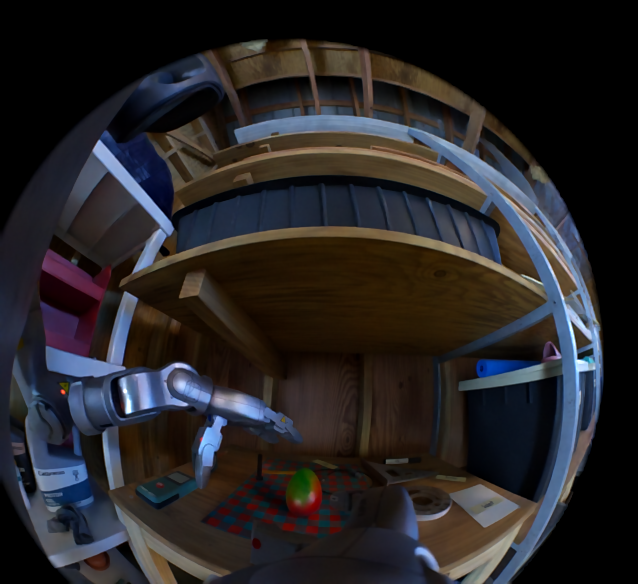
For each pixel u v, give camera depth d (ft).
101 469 1.460
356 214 0.740
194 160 2.570
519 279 0.336
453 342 1.354
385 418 2.334
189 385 0.590
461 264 0.465
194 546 0.409
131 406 0.417
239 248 0.614
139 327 2.624
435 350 1.696
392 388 2.402
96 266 1.466
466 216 0.574
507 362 1.096
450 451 1.955
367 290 0.836
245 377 2.837
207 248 0.630
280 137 1.066
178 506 0.661
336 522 0.702
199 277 0.718
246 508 0.811
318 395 2.585
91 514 0.454
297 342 1.882
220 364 2.966
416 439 2.158
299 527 0.670
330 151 0.740
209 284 0.775
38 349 0.179
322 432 2.463
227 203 0.894
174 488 0.731
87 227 0.765
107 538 0.362
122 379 0.423
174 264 0.672
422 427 2.177
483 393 1.234
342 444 2.373
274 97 1.602
